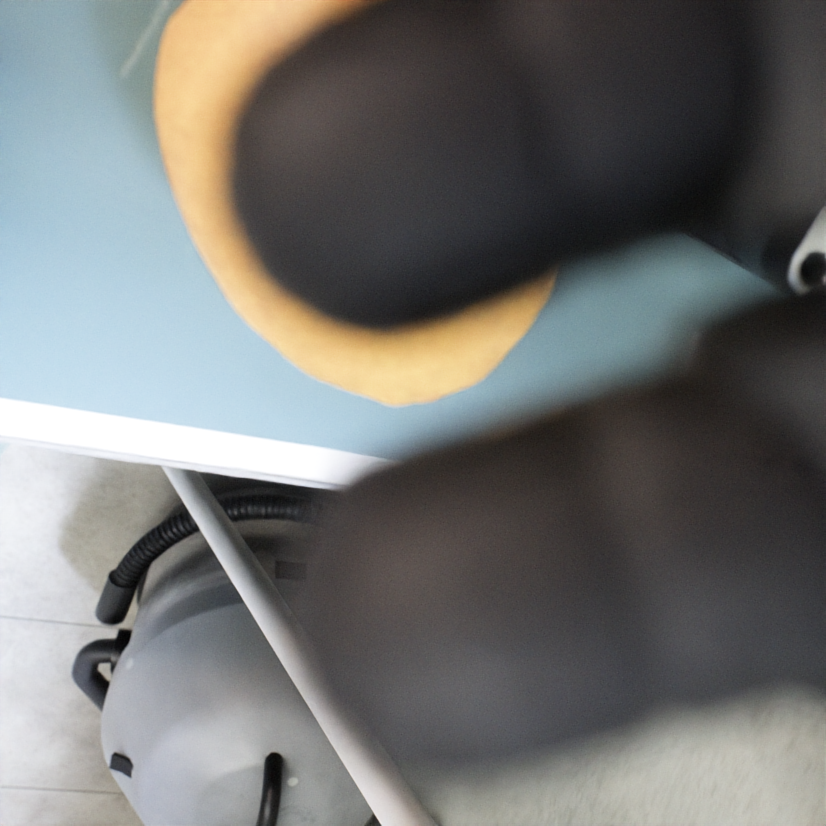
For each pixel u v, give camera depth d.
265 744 0.786
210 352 0.208
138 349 0.205
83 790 1.337
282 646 0.519
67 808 1.347
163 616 0.874
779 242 0.155
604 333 0.221
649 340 0.224
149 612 0.935
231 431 0.217
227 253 0.142
